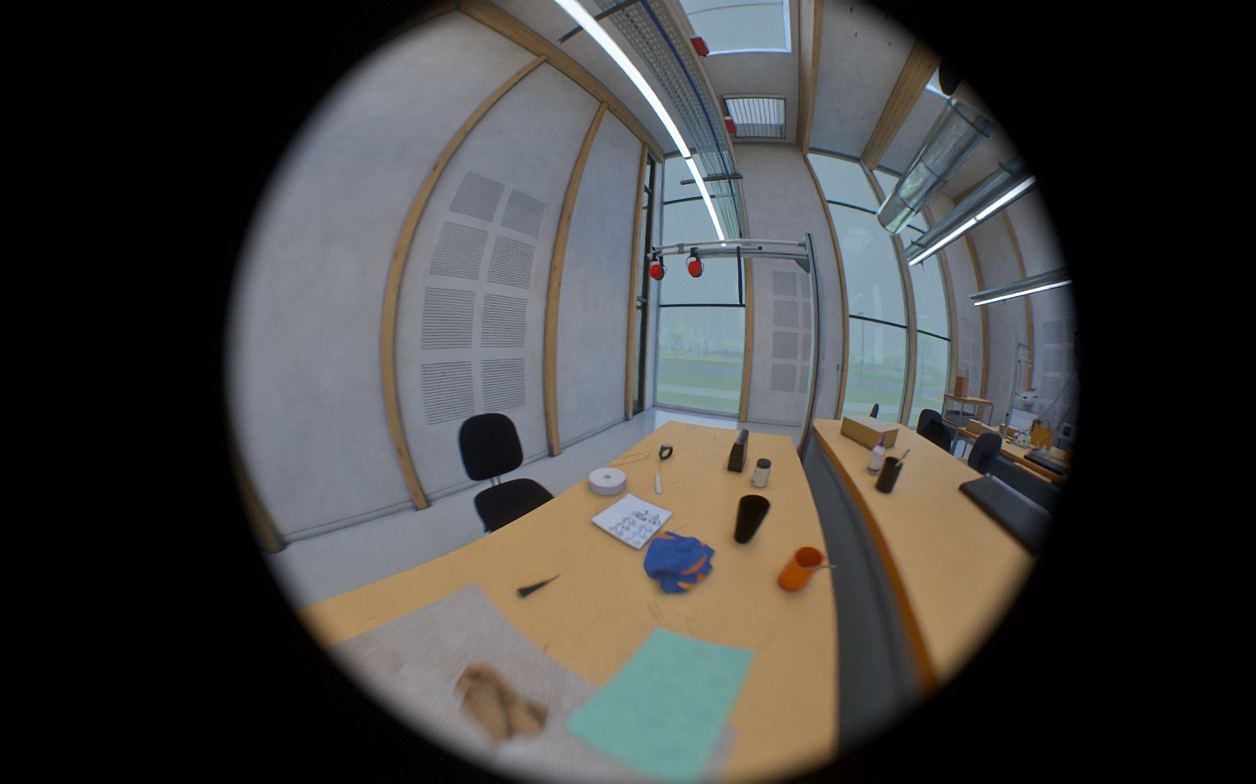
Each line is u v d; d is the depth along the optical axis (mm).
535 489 1002
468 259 1236
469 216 1081
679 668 106
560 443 2522
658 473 882
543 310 2142
